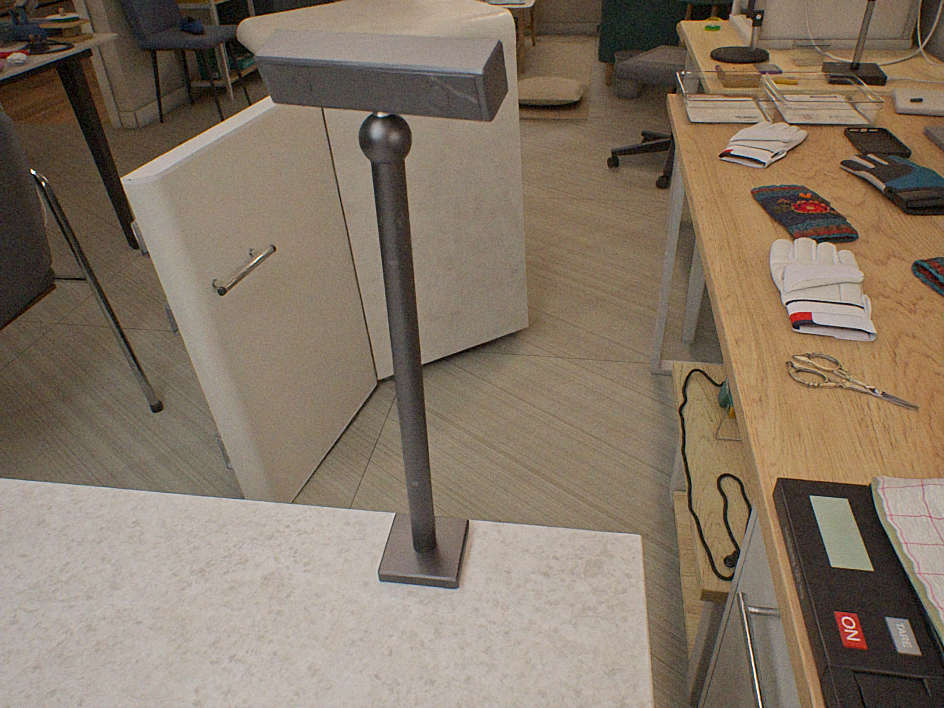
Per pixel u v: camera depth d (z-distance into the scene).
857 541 0.526
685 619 1.286
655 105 4.174
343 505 1.617
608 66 4.515
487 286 1.975
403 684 0.461
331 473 1.704
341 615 0.506
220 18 4.894
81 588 0.533
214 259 1.271
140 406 1.947
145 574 0.541
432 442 1.784
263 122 1.346
